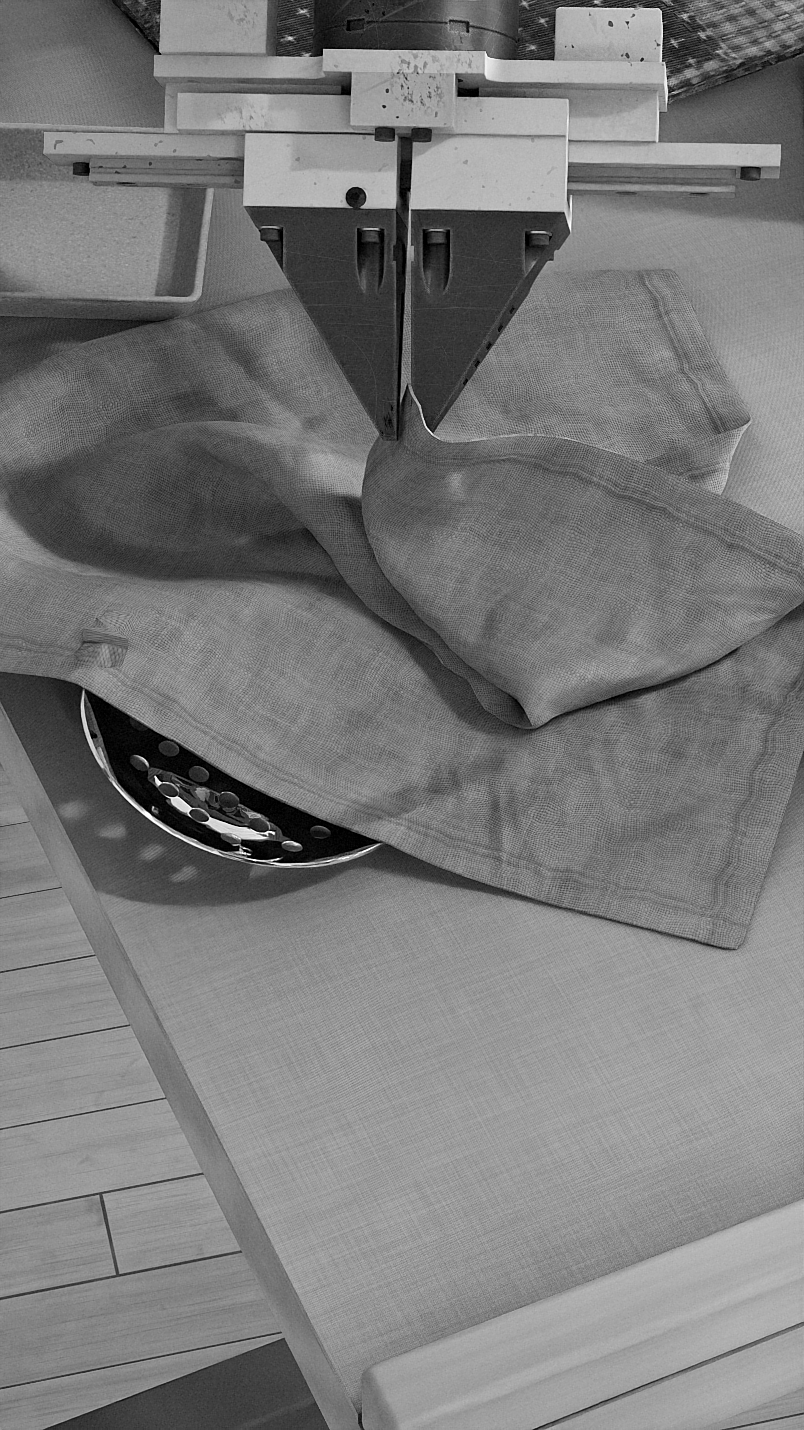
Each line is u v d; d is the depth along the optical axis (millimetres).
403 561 987
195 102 935
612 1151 876
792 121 1163
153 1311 1896
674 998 910
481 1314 843
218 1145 882
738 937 922
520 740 964
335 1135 879
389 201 931
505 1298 846
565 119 926
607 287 1088
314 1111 884
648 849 941
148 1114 1986
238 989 911
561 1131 881
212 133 944
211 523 1027
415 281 939
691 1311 819
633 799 949
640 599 976
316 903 931
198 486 1030
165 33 933
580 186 942
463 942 922
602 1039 901
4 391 1040
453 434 1055
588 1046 899
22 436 1037
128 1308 1897
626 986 912
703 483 1029
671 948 921
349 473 1015
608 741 960
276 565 1013
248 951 920
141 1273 1913
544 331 1078
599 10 950
